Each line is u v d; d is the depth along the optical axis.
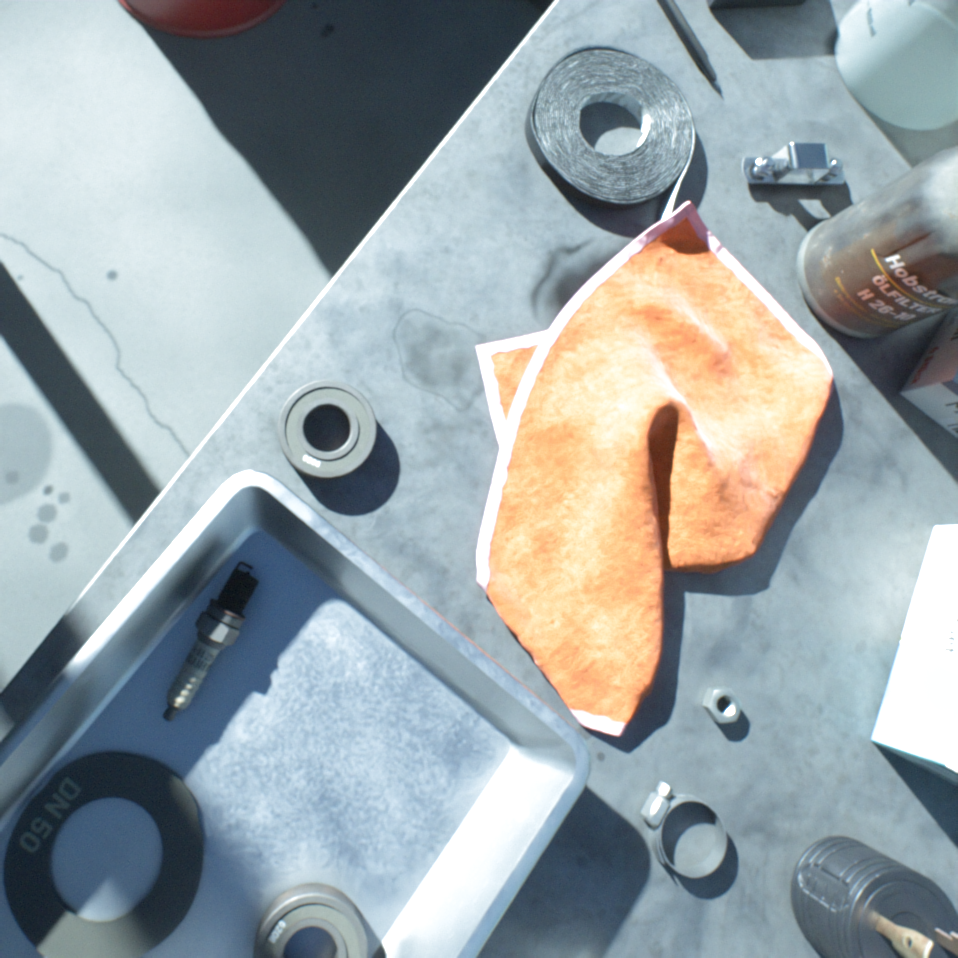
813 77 0.624
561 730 0.444
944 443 0.564
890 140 0.619
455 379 0.535
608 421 0.513
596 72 0.586
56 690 0.420
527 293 0.555
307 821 0.462
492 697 0.466
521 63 0.598
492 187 0.571
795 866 0.487
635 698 0.485
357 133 1.517
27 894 0.435
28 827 0.443
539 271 0.560
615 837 0.480
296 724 0.473
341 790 0.468
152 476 1.330
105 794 0.451
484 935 0.416
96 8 1.517
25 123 1.448
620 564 0.496
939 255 0.462
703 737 0.500
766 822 0.492
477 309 0.549
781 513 0.539
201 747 0.465
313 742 0.472
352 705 0.479
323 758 0.471
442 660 0.474
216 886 0.449
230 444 0.509
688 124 0.584
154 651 0.474
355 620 0.491
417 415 0.527
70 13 1.508
